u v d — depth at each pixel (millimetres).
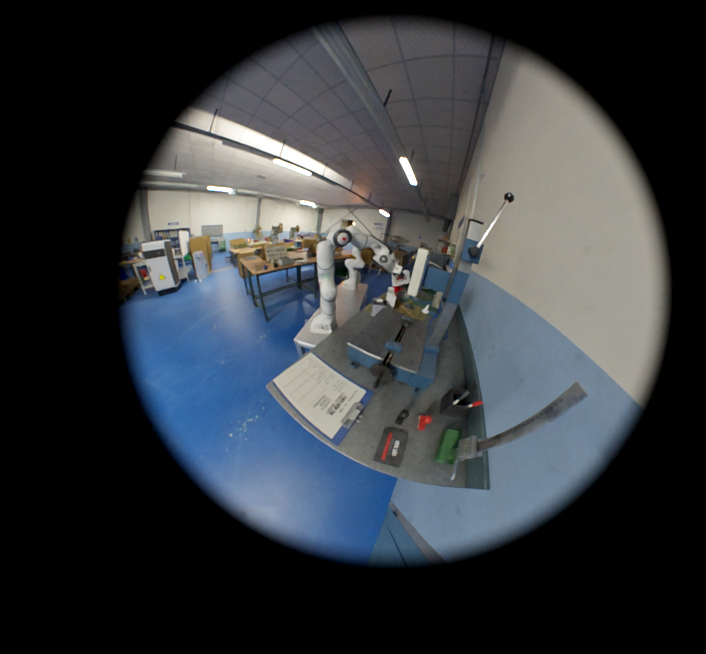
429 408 347
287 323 1548
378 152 2247
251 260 1475
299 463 270
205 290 1118
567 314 128
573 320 110
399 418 293
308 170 2304
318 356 461
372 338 519
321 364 430
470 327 722
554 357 130
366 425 263
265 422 403
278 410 549
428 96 557
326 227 11717
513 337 307
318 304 2264
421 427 268
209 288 1234
